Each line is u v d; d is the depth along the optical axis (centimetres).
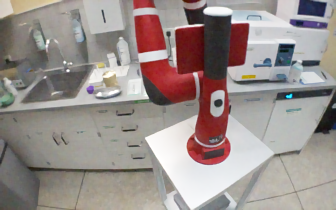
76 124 132.3
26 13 130.2
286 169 160.8
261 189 149.5
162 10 139.7
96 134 139.3
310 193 136.8
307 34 117.7
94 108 123.4
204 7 65.3
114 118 129.5
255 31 102.1
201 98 71.2
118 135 140.4
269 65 106.0
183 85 66.9
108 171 177.9
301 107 129.8
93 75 145.9
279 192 144.1
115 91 125.3
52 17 135.8
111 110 124.9
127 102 117.4
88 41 152.1
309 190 139.3
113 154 155.2
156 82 66.1
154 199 153.0
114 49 158.3
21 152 155.6
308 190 139.5
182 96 68.7
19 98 131.0
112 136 141.0
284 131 146.1
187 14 68.7
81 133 138.3
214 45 53.6
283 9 120.5
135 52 161.1
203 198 68.1
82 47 155.1
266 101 124.7
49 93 160.7
